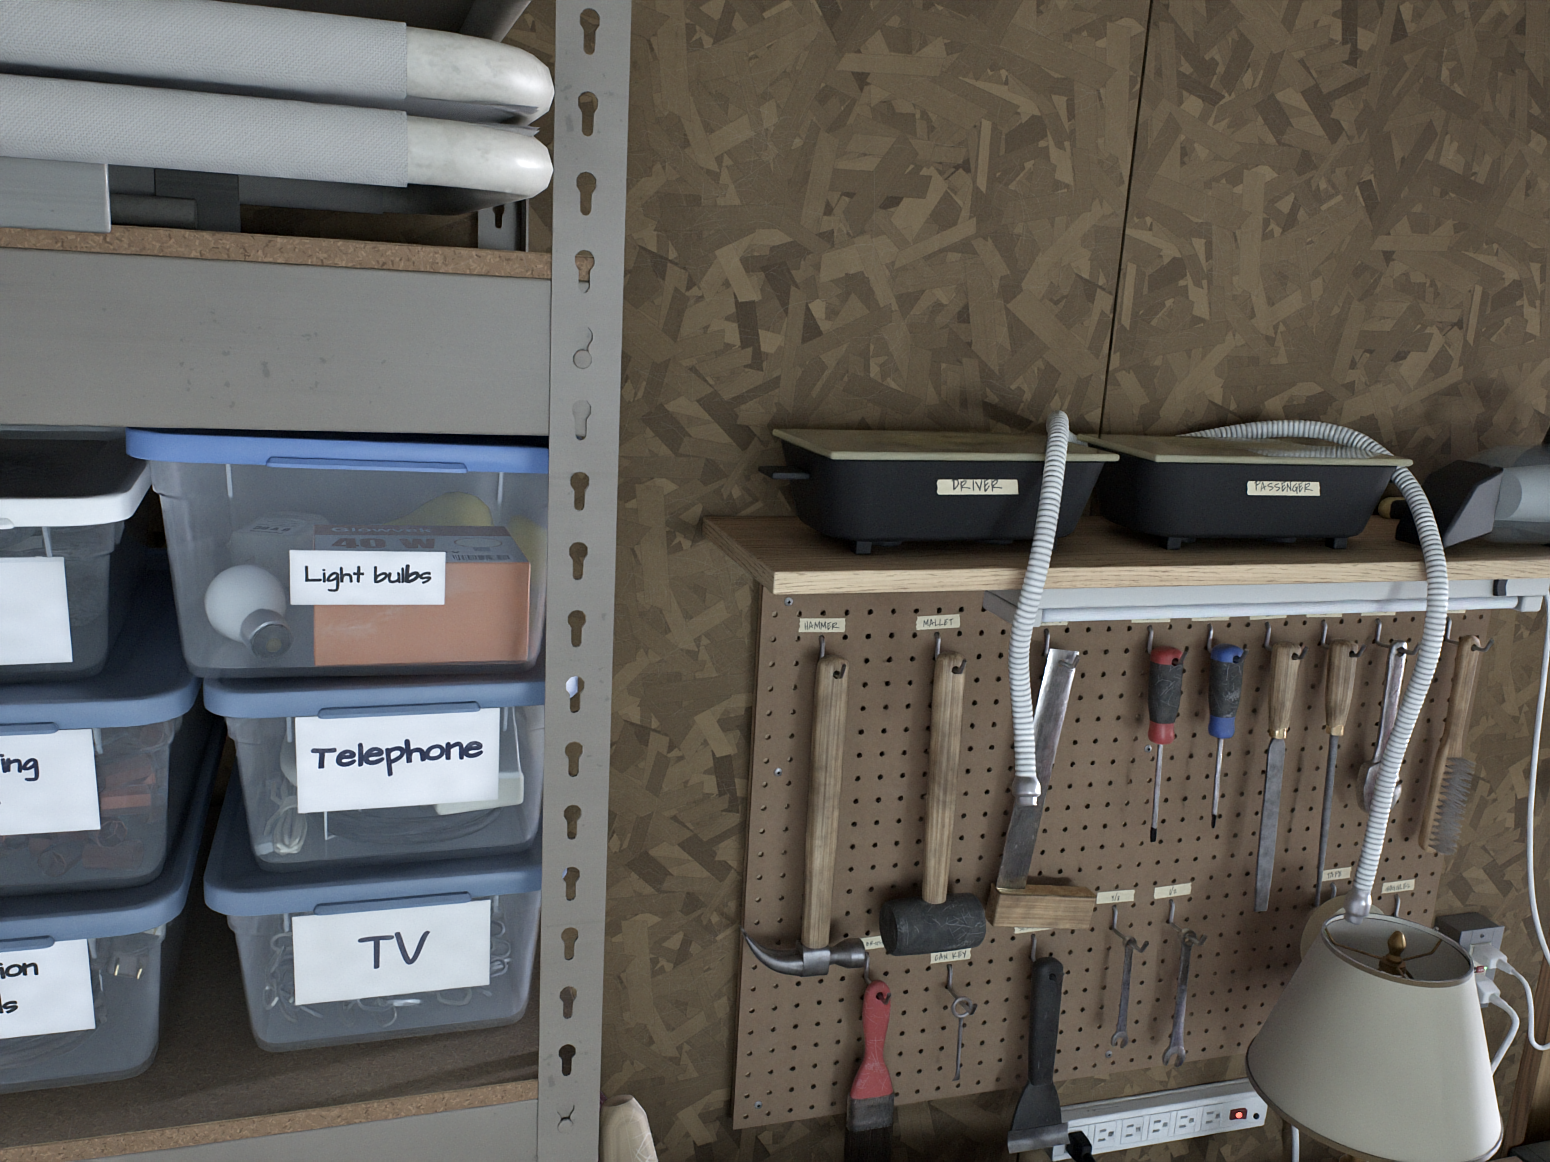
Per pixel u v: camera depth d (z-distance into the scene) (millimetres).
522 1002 853
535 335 679
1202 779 1469
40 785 702
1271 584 1204
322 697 724
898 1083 1440
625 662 1252
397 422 668
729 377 1217
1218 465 1171
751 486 1249
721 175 1170
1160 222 1315
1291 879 1545
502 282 668
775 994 1364
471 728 771
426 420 672
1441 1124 1250
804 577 1032
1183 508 1183
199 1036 805
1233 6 1284
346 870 777
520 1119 785
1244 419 1401
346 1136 753
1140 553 1183
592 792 747
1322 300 1396
